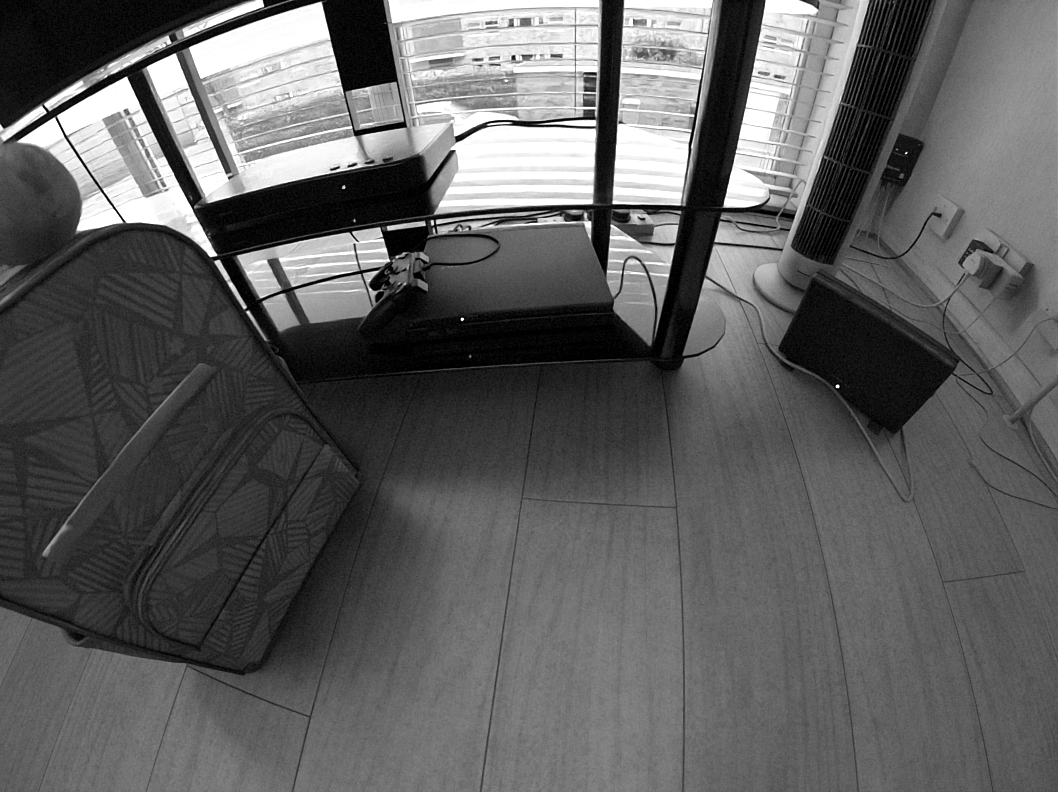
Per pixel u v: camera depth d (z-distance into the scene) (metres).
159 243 0.197
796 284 0.694
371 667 0.355
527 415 0.564
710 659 0.350
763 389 0.580
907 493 0.445
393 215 0.353
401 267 0.563
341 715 0.321
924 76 0.604
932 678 0.293
